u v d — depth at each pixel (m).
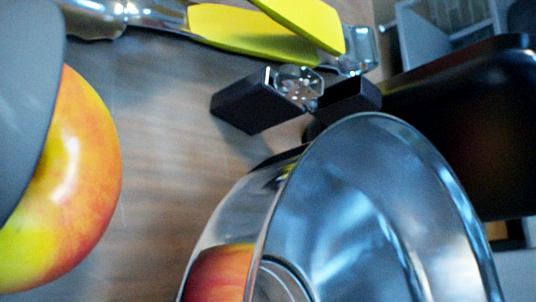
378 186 0.195
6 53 0.066
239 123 0.230
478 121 0.207
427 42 1.950
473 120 0.208
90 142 0.122
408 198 0.193
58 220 0.113
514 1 1.751
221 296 0.107
